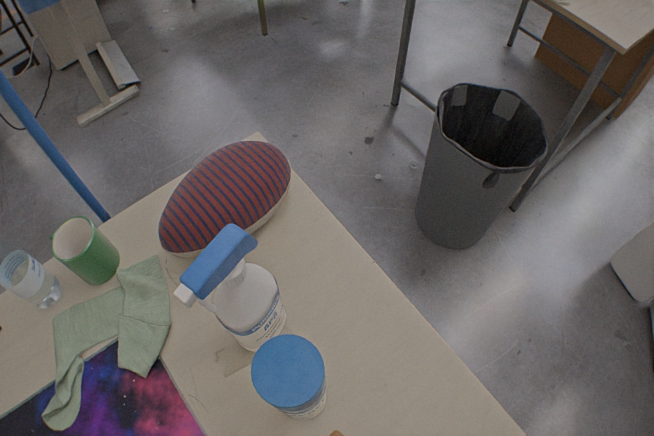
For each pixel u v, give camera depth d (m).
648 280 1.286
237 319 0.420
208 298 0.357
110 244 0.577
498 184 1.110
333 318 0.559
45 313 0.553
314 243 0.621
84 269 0.528
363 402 0.498
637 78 1.721
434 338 0.542
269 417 0.488
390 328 0.551
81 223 0.551
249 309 0.418
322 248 0.617
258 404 0.496
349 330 0.550
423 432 0.476
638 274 1.329
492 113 1.310
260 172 0.574
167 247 0.549
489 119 1.330
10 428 0.453
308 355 0.327
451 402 0.495
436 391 0.503
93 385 0.498
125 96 1.995
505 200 1.220
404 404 0.496
